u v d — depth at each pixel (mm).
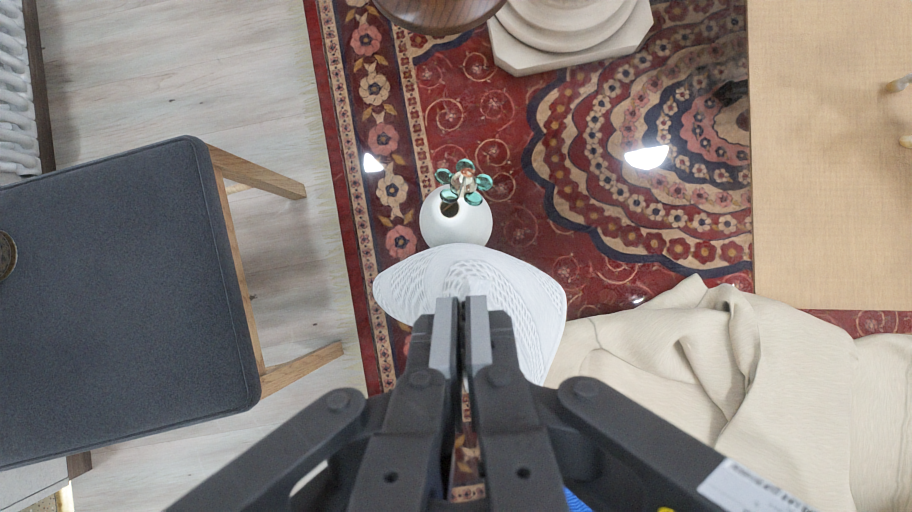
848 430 383
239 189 1024
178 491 1206
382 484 81
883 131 405
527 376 239
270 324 1215
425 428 99
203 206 747
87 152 1282
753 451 381
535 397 111
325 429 101
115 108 1284
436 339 129
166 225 741
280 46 1259
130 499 1214
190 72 1274
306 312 1210
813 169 407
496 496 77
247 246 1232
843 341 378
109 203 746
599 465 104
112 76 1290
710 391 385
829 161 407
